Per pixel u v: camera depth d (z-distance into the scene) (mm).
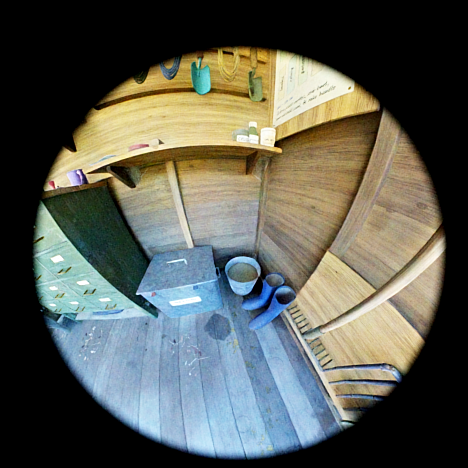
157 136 313
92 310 399
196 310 697
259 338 605
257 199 745
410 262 81
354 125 136
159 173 458
